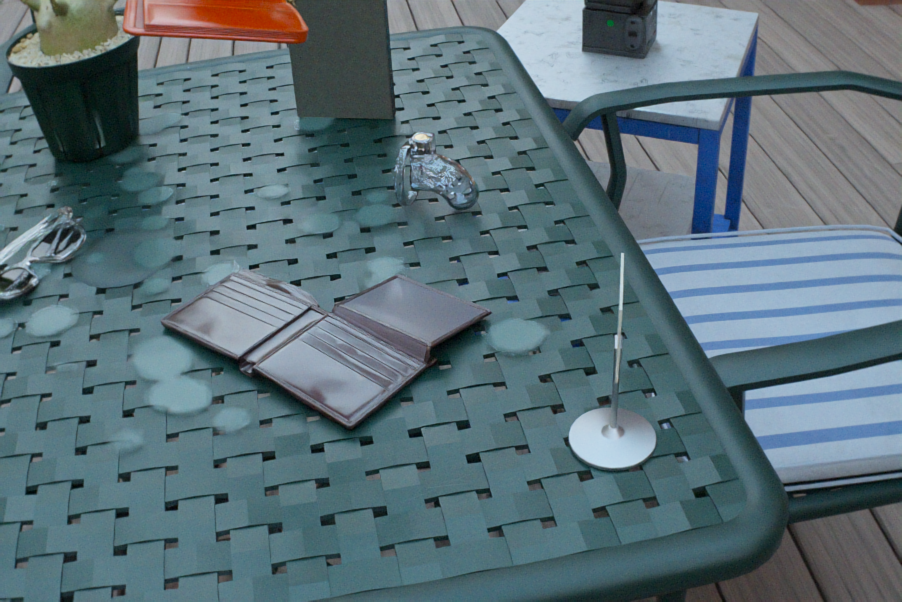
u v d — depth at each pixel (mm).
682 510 659
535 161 1039
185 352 820
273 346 806
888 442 1051
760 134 2612
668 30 1619
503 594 614
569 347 802
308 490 695
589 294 854
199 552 654
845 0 3397
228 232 967
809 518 1050
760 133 2616
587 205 965
